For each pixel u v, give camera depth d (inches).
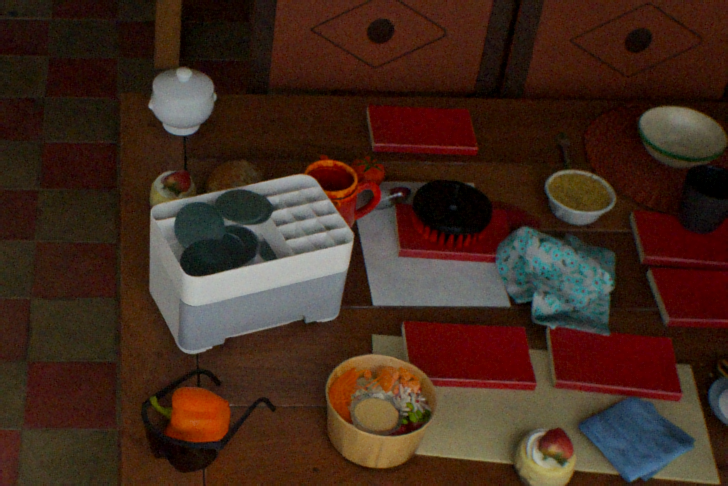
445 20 94.42
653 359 74.53
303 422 71.08
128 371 73.21
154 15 155.38
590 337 75.57
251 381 73.08
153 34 152.45
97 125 139.53
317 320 76.35
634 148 89.75
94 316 119.06
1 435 108.66
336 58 96.20
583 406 72.57
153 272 75.99
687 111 89.80
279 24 94.38
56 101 142.29
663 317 77.95
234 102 91.86
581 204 82.92
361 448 67.82
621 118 92.16
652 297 79.36
